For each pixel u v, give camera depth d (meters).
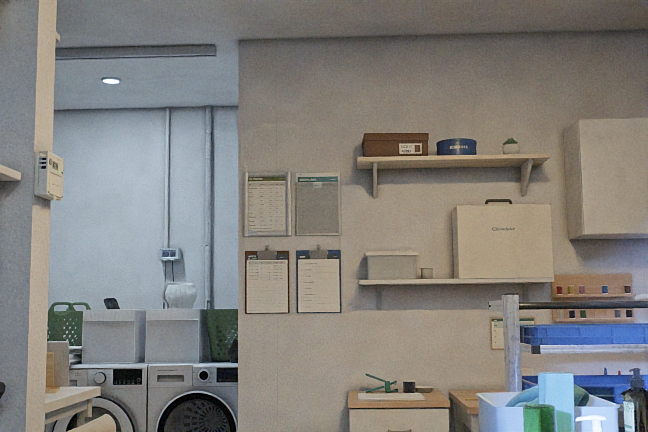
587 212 3.868
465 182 4.190
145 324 5.182
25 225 1.990
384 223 4.182
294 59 4.304
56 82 5.089
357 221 4.189
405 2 3.826
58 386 2.698
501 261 3.931
